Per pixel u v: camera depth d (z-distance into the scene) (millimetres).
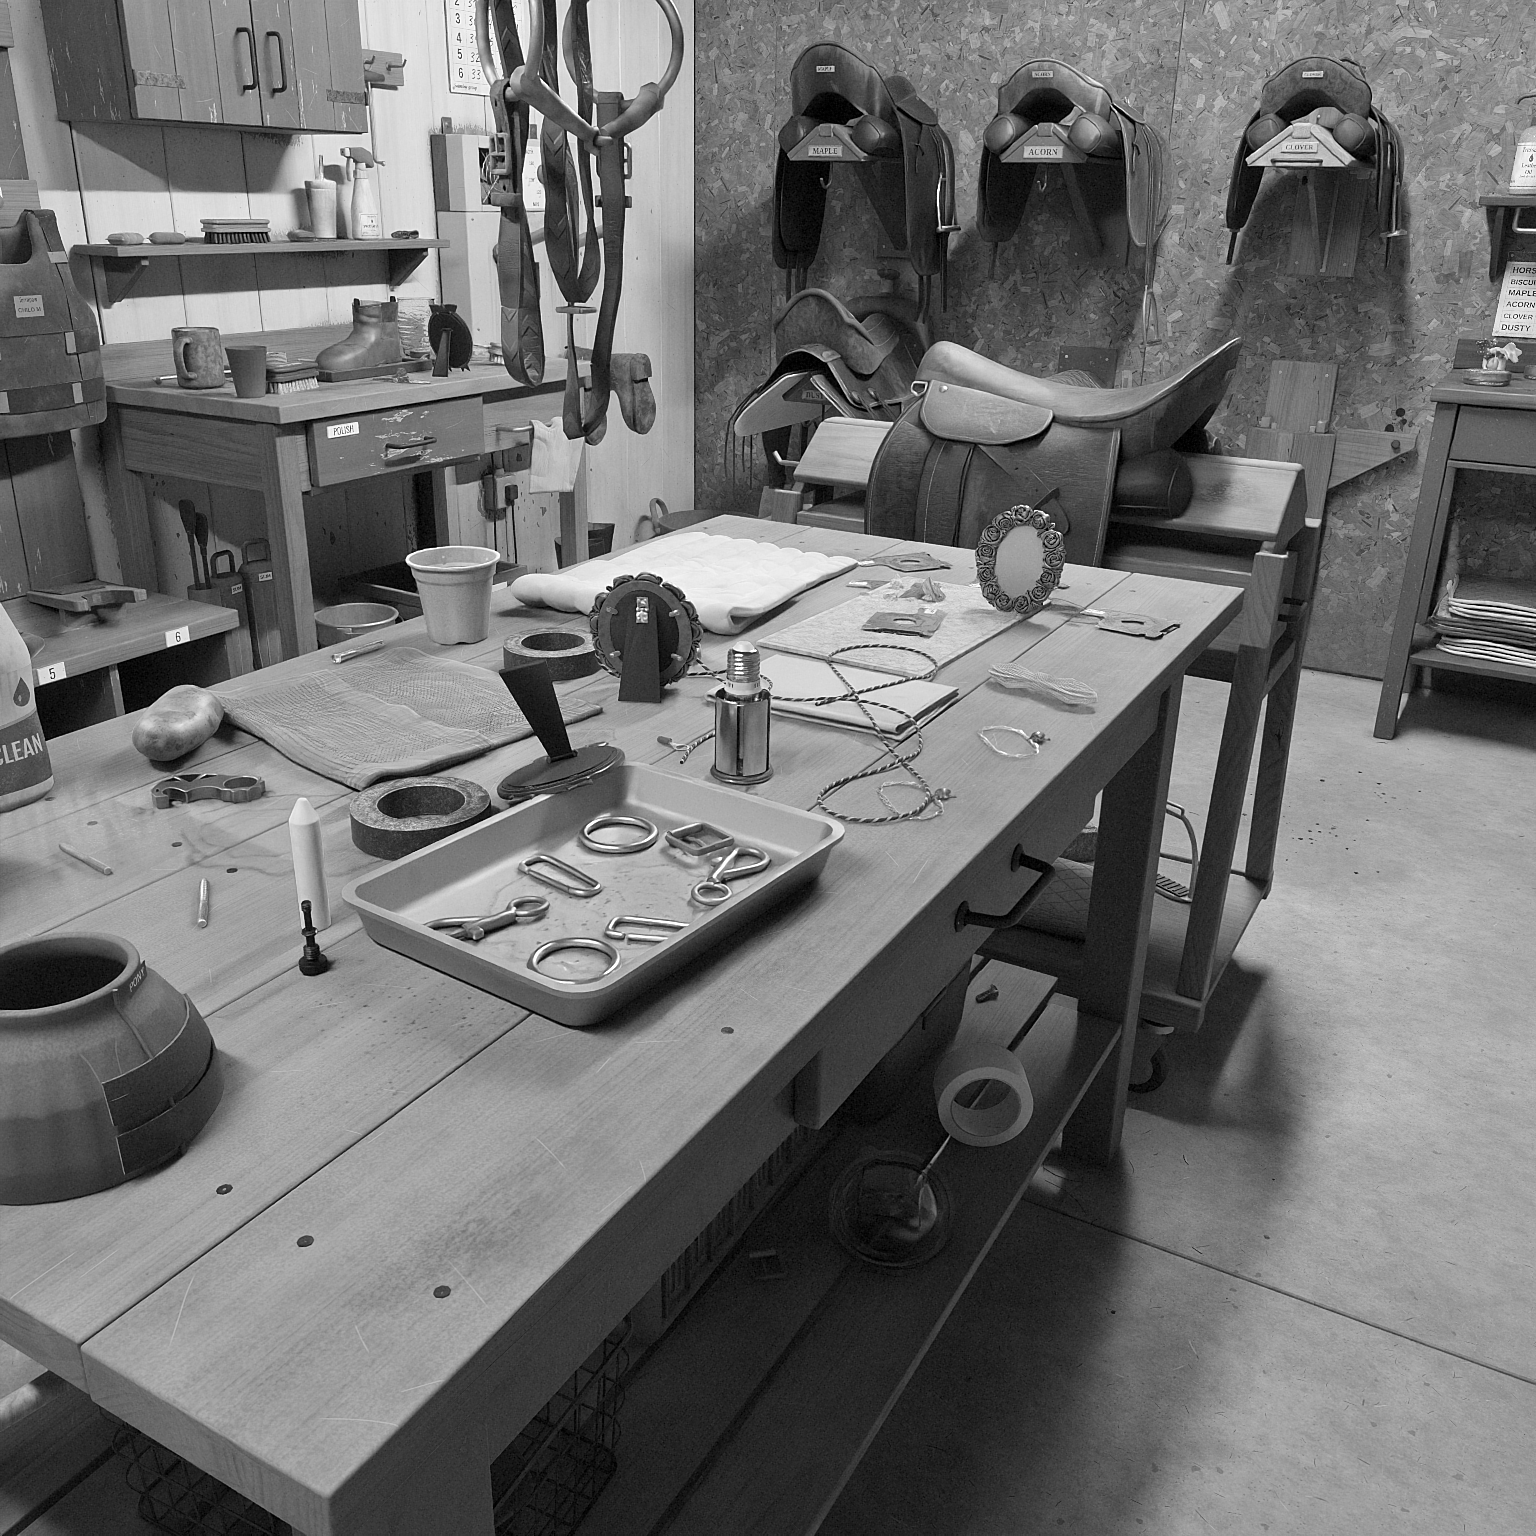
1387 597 3850
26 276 2501
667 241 4425
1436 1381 1588
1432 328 3593
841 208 4274
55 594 2625
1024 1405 1545
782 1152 1511
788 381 3863
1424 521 3305
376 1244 620
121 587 2635
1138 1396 1559
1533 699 3749
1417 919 2621
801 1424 1227
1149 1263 1756
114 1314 579
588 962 843
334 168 3232
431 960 830
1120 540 2056
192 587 2795
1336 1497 1443
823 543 1892
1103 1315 1672
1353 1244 1795
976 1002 1878
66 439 2771
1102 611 1596
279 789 1085
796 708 1247
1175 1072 2143
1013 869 1200
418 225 3493
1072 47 3807
